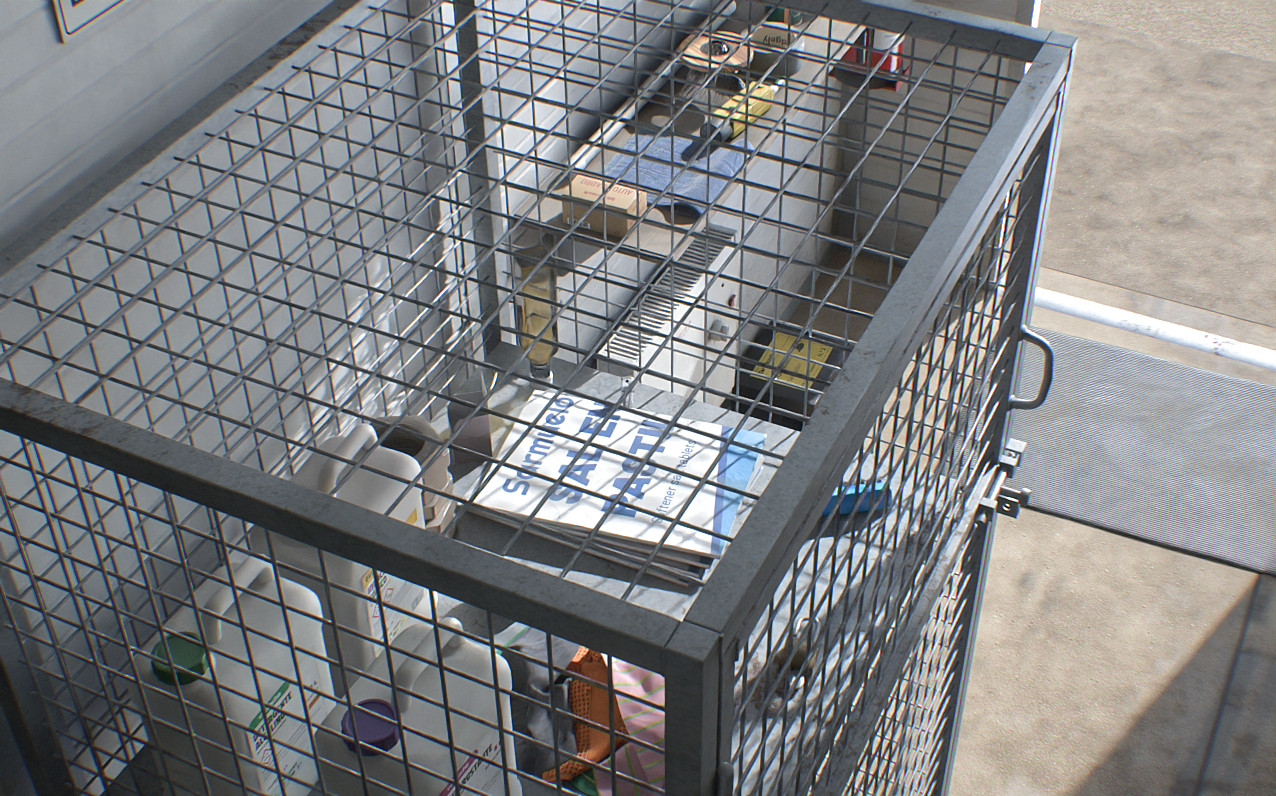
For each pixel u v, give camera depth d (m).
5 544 1.682
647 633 1.175
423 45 1.845
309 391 2.131
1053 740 3.037
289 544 1.805
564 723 1.915
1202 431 3.670
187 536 1.972
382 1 1.936
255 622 1.720
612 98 2.723
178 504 1.938
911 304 1.461
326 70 1.965
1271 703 3.096
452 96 2.247
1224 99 4.758
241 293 1.936
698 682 1.170
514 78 2.397
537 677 1.933
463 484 2.242
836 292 4.066
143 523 1.816
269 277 1.978
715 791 1.300
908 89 1.942
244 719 1.681
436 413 2.468
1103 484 3.543
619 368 2.890
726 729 1.265
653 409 2.356
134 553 1.886
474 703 1.648
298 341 2.075
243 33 1.804
